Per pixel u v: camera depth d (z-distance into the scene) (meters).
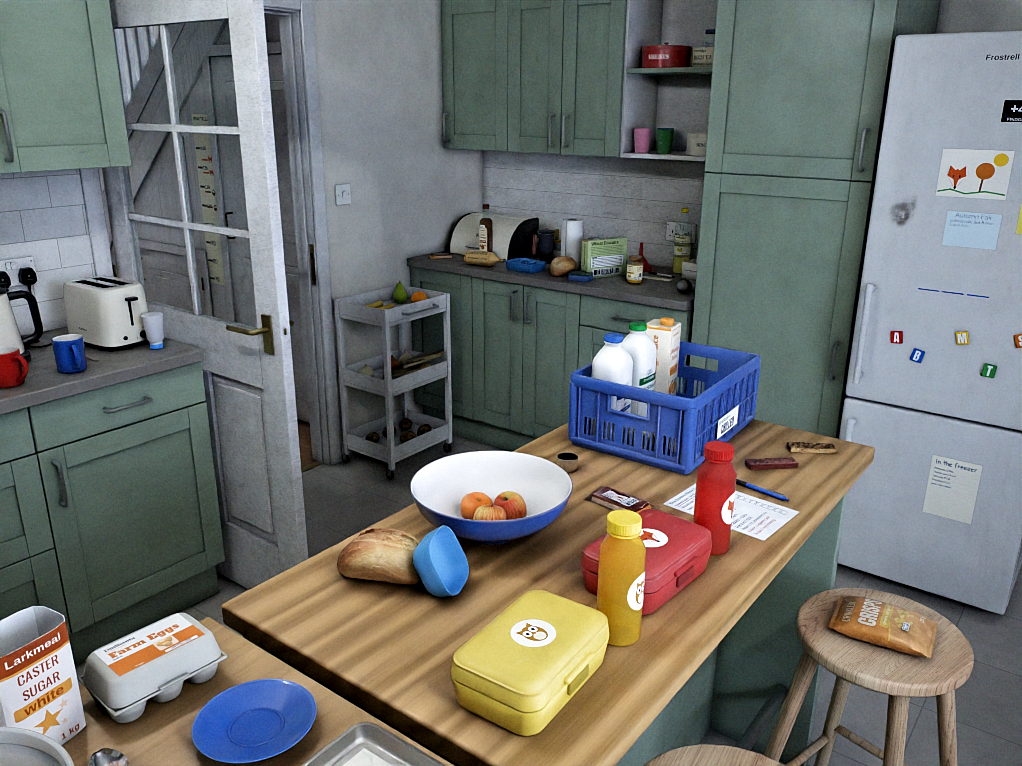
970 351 2.623
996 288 2.535
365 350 4.009
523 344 3.820
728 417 1.867
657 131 3.517
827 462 1.814
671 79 3.683
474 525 1.360
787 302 3.044
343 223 3.742
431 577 1.281
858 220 2.819
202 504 2.739
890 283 2.715
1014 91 2.384
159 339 2.585
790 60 2.828
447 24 3.957
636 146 3.587
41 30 2.321
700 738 2.267
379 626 1.241
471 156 4.345
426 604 1.296
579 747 1.012
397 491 3.709
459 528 1.374
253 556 2.871
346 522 3.436
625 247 3.706
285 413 2.545
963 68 2.444
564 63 3.633
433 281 4.061
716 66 2.977
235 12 2.223
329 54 3.499
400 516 1.568
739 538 1.497
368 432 4.068
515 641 1.088
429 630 1.233
